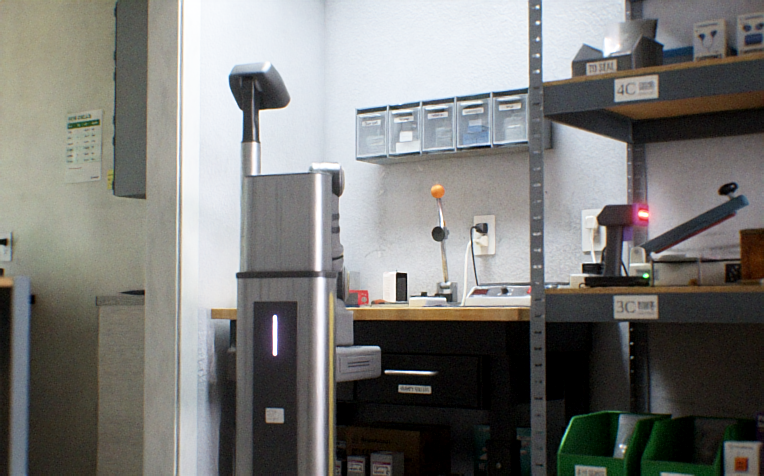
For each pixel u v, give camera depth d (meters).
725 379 3.049
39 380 4.682
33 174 4.765
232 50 3.521
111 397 3.602
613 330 3.240
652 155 3.196
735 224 3.052
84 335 4.535
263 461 2.672
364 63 3.793
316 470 2.626
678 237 2.813
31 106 4.793
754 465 2.446
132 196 3.642
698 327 3.098
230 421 3.460
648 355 3.176
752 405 3.004
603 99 2.628
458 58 3.581
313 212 2.676
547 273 3.368
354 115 3.808
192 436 3.307
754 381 3.004
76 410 4.543
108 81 4.522
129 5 3.637
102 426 3.620
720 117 3.080
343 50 3.847
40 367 4.682
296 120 3.760
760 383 2.995
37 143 4.759
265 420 2.676
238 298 2.730
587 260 3.296
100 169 4.521
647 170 3.203
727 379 3.046
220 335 3.437
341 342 2.875
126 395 3.563
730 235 3.059
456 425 3.525
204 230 3.397
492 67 3.508
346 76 3.835
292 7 3.762
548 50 3.400
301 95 3.785
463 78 3.567
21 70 4.843
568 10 3.368
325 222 2.697
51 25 4.741
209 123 3.429
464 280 3.383
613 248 2.648
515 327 2.875
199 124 3.373
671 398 3.132
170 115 3.341
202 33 3.418
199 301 3.370
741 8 3.069
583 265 2.810
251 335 2.705
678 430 2.735
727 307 2.440
